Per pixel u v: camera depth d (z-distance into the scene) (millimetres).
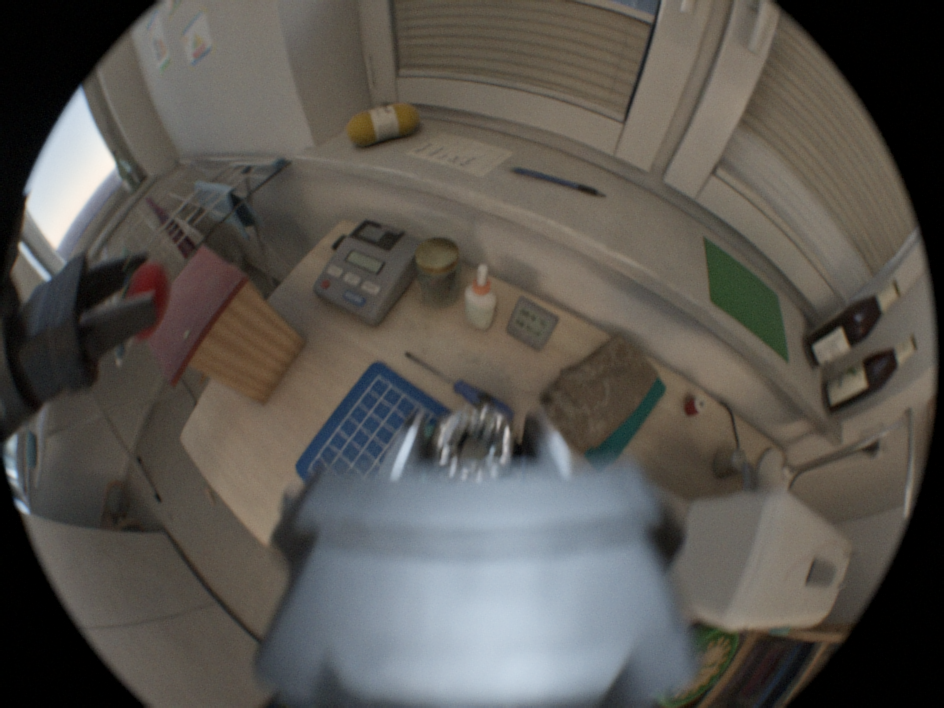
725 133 198
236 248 1359
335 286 452
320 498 61
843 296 185
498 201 338
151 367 1038
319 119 387
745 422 401
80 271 57
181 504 905
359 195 510
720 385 407
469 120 428
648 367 406
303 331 462
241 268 1458
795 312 299
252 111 364
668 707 129
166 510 870
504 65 294
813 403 229
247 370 346
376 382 426
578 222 326
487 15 215
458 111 418
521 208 332
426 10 224
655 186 361
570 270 423
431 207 456
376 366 436
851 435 186
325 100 365
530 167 376
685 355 415
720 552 138
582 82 269
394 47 307
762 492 134
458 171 365
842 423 203
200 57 187
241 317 301
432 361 444
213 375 287
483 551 51
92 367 70
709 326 297
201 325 239
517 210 334
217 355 284
